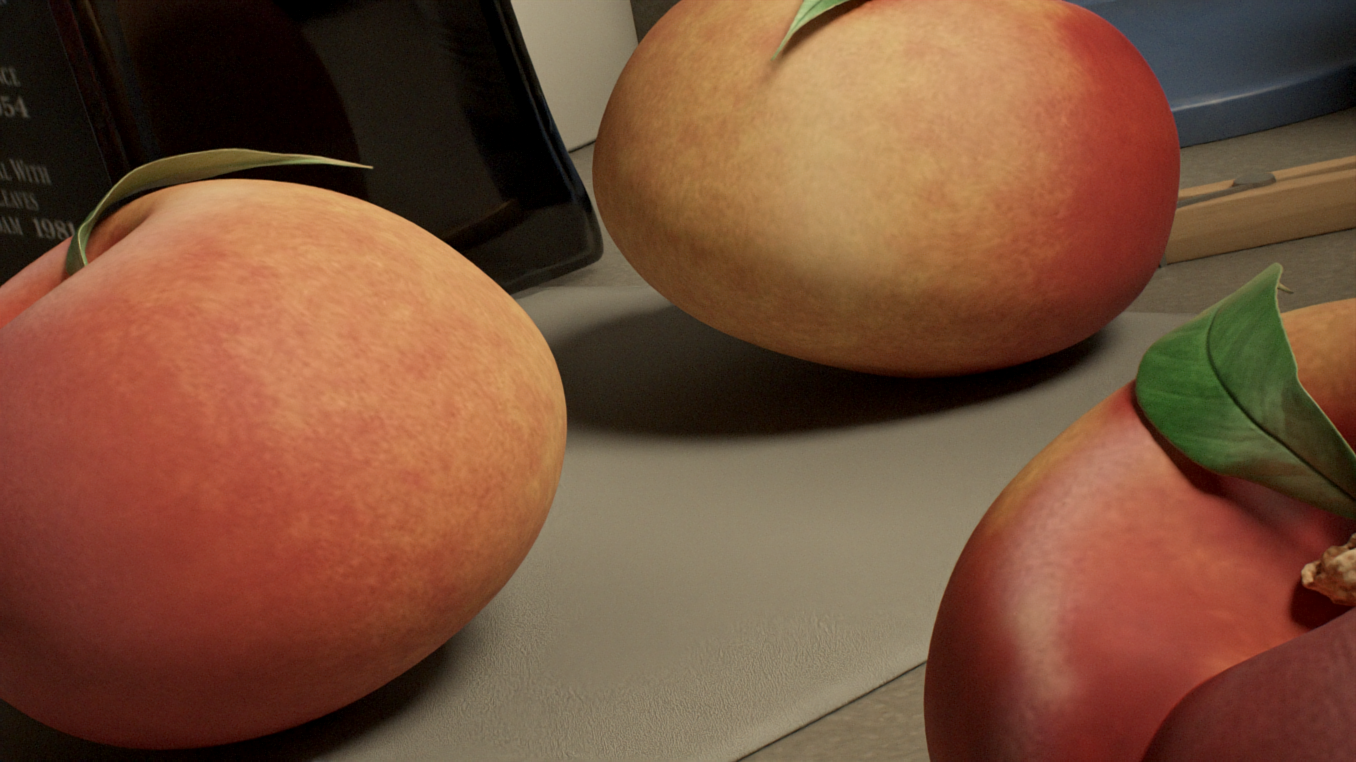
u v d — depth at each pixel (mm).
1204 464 245
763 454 455
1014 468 428
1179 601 240
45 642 356
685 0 468
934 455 440
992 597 245
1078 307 444
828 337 446
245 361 350
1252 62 612
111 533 348
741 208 437
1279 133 581
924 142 430
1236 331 248
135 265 361
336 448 349
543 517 377
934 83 432
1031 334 446
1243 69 608
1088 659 236
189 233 365
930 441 446
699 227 442
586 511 445
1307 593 244
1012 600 242
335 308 358
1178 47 639
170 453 347
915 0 440
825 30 438
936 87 431
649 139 450
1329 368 245
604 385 505
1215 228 510
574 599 412
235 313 354
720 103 440
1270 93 584
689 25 455
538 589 418
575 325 544
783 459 451
